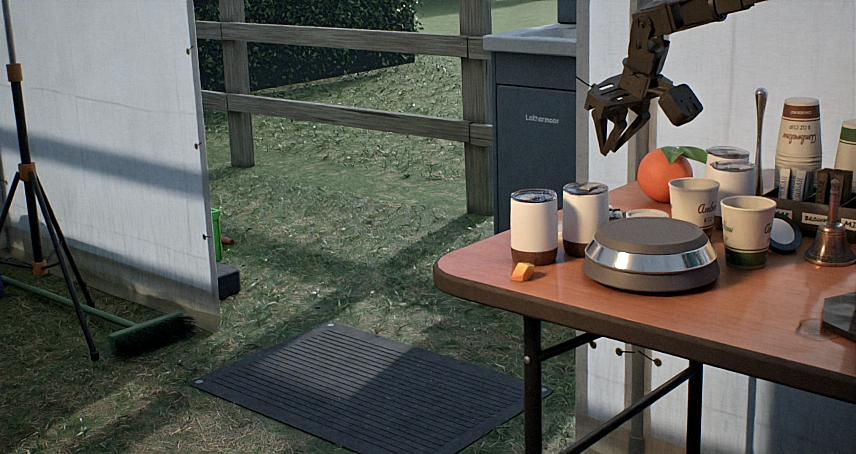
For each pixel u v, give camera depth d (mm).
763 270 1566
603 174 2366
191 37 3288
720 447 2312
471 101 4636
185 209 3510
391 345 3322
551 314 1476
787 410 2185
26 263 4306
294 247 4378
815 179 1867
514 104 3628
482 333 3400
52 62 3893
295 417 2864
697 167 2206
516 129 3645
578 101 2371
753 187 1750
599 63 2312
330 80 8913
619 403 2471
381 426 2791
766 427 2226
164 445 2747
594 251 1534
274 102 5482
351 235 4514
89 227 3960
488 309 3605
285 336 3439
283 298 3788
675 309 1427
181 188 3500
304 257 4242
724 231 1580
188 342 3421
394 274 3997
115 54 3599
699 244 1498
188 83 3352
